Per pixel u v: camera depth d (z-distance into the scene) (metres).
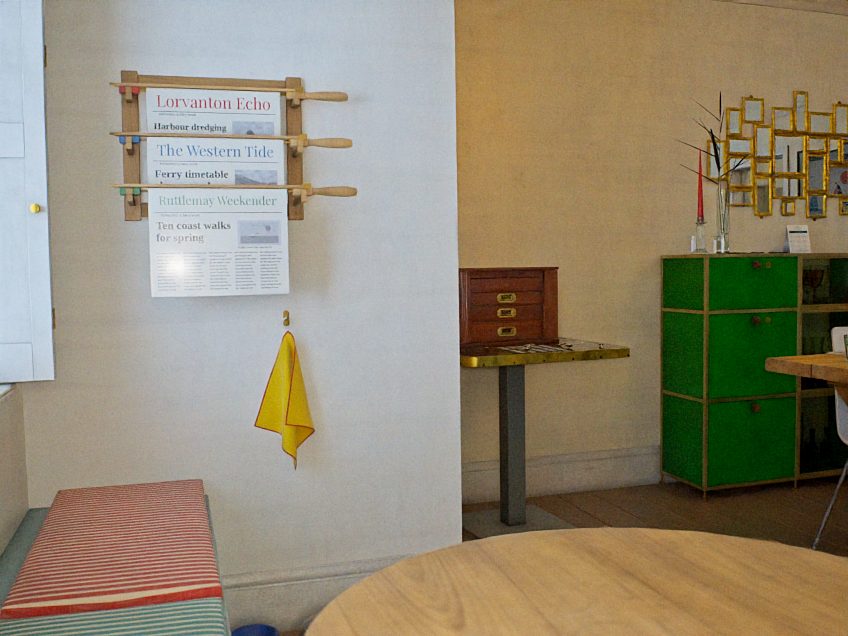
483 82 3.709
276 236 2.255
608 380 3.968
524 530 3.335
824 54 4.238
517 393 3.373
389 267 2.512
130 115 2.264
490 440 3.808
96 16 2.237
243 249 2.232
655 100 3.964
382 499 2.544
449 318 2.576
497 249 3.769
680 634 0.754
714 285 3.664
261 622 2.433
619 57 3.897
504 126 3.749
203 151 2.236
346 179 2.460
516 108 3.761
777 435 3.806
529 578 0.902
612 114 3.902
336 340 2.477
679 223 4.036
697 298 3.717
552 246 3.847
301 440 2.461
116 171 2.274
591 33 3.849
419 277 2.541
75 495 2.153
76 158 2.243
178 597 1.530
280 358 2.404
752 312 3.729
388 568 0.940
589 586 0.875
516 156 3.773
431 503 2.590
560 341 3.490
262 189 2.238
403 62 2.492
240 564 2.429
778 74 4.161
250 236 2.235
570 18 3.815
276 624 2.446
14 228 1.915
